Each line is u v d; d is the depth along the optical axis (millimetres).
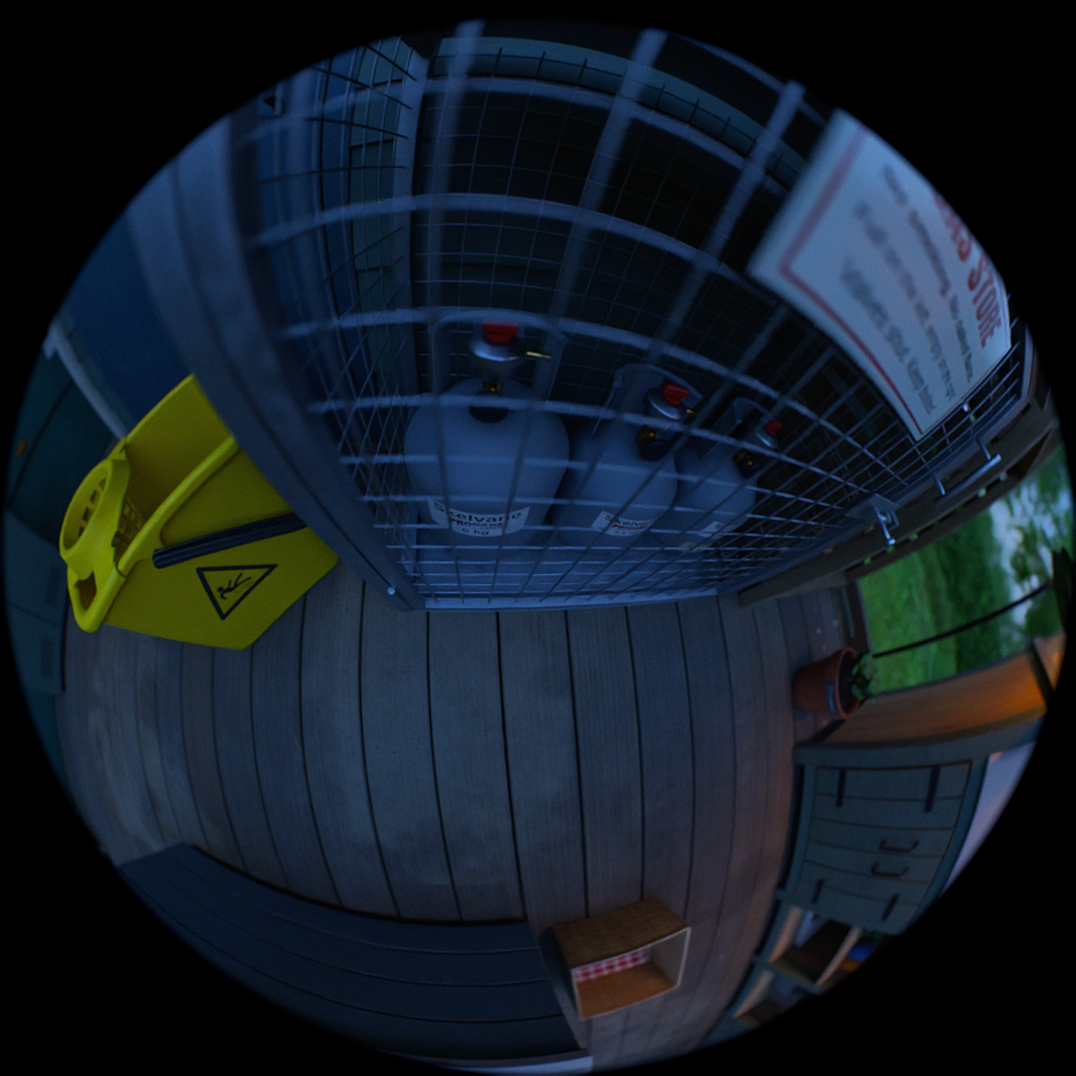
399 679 527
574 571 685
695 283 81
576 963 182
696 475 526
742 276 303
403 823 400
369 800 412
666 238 296
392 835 381
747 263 302
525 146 159
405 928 230
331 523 225
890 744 282
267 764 369
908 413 103
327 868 294
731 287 363
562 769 511
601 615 660
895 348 64
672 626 681
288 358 95
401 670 535
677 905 353
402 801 423
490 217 275
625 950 201
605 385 573
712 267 74
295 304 119
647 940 217
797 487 556
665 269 356
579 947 232
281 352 88
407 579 413
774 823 476
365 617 559
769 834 458
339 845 334
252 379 88
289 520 354
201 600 279
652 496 470
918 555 2126
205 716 352
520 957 188
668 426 169
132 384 210
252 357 78
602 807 484
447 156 160
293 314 338
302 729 440
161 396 310
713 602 729
